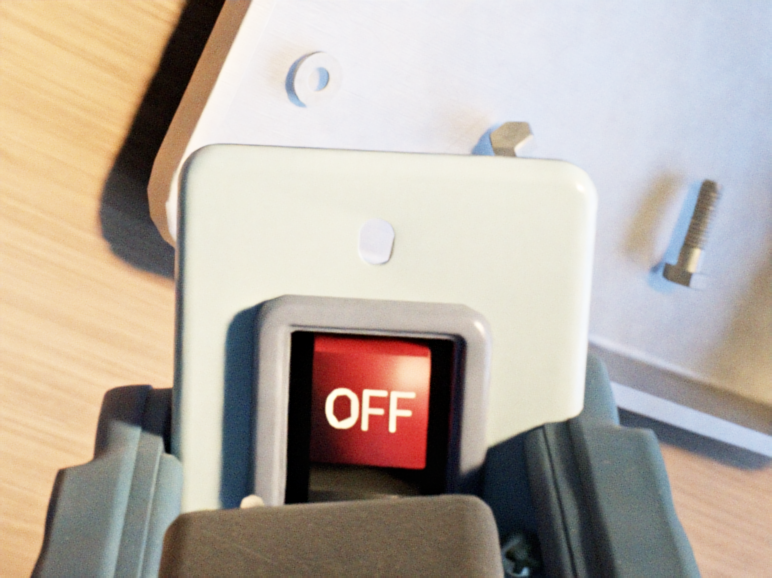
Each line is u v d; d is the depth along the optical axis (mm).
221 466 250
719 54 591
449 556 164
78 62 490
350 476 250
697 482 641
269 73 516
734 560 660
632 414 618
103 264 510
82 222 504
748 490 653
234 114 515
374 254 549
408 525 169
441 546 165
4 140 486
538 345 241
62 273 505
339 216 240
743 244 618
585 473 229
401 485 247
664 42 579
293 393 258
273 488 246
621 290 599
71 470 246
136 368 524
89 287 510
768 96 605
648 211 595
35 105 488
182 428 249
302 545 168
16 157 489
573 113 570
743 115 603
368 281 242
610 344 601
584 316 240
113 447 251
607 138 579
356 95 532
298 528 171
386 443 243
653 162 590
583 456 233
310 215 241
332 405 243
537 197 237
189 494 251
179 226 244
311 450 245
